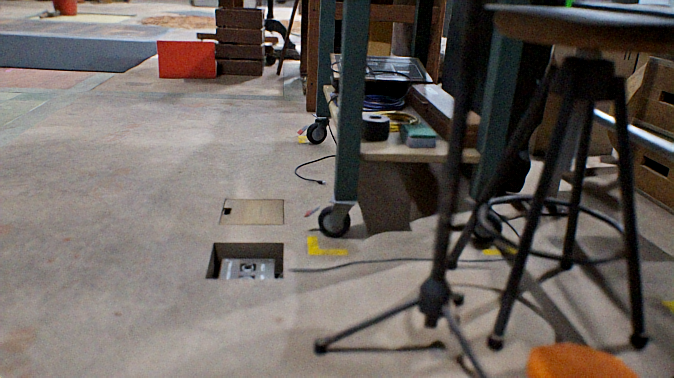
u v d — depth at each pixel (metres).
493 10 1.506
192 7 7.602
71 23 5.021
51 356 0.850
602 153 2.025
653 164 1.755
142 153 1.764
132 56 3.469
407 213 1.436
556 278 1.162
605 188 1.697
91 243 1.192
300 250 1.215
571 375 0.777
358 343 0.922
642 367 0.904
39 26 4.688
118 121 2.094
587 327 1.001
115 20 5.634
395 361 0.884
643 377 0.880
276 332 0.937
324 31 1.802
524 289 1.113
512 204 1.533
